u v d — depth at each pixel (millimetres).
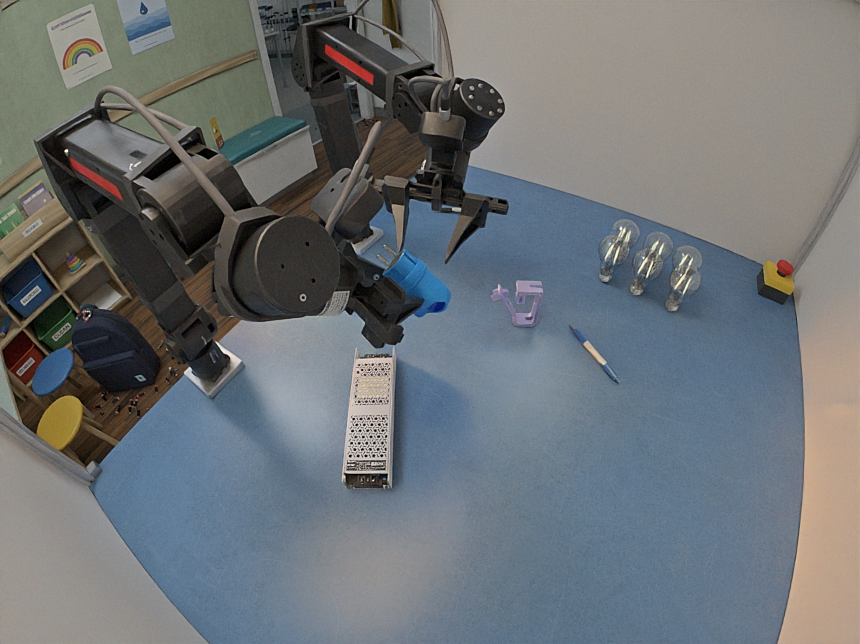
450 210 917
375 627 381
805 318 630
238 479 504
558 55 749
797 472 459
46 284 1504
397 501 488
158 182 218
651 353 632
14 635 106
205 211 236
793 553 380
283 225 223
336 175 311
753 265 785
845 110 468
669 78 657
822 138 535
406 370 628
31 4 921
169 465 512
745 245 788
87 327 1292
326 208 300
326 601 400
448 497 490
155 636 275
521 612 389
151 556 417
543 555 433
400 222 440
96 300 1929
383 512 478
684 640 339
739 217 757
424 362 637
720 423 533
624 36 647
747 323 667
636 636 354
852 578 244
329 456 531
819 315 575
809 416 504
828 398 466
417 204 952
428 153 464
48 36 1126
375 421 537
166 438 543
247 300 235
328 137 655
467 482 503
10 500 239
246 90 2396
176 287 470
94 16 1292
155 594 363
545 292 736
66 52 1269
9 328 1407
